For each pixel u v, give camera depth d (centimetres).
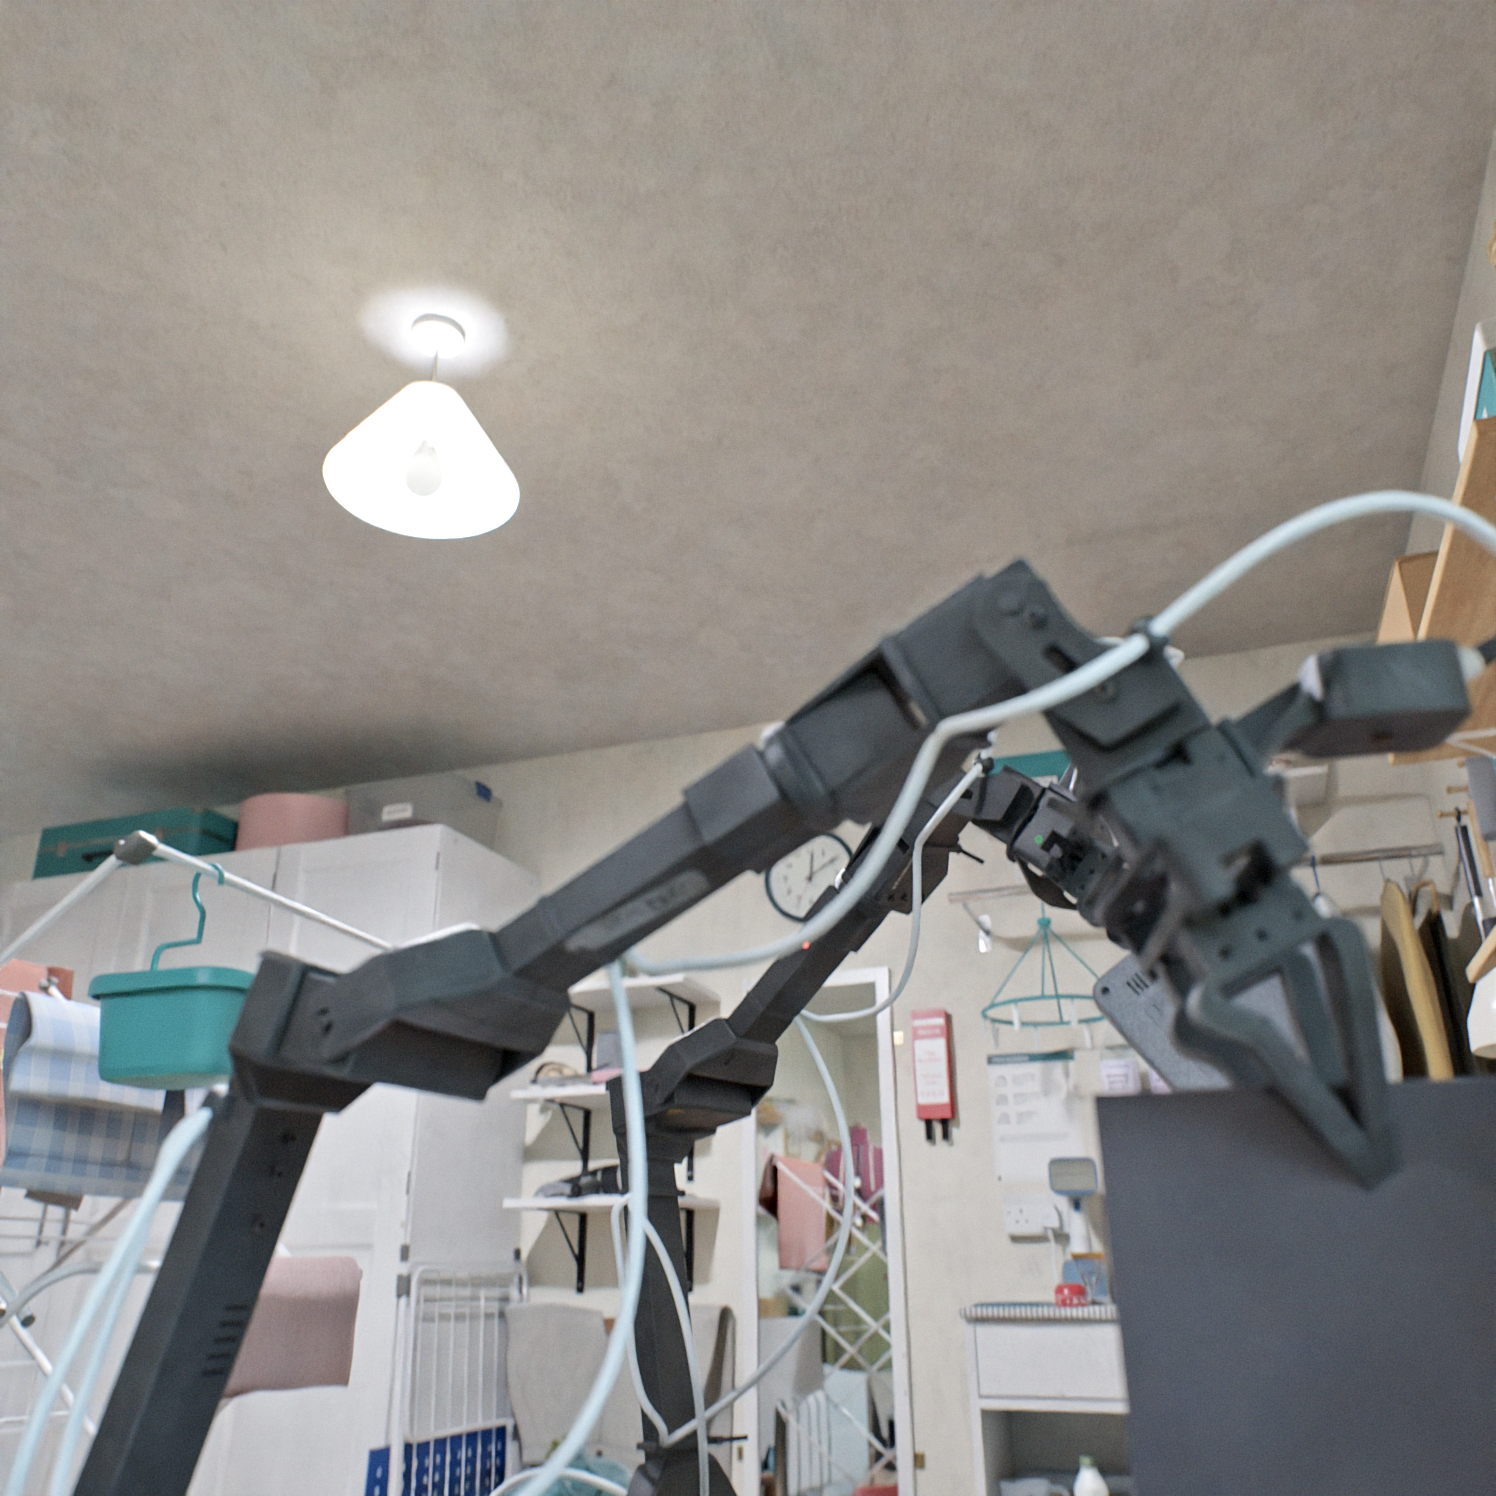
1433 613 145.7
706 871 50.1
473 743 382.6
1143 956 48.0
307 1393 288.3
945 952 328.6
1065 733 44.8
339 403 234.8
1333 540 280.5
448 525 219.2
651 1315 91.8
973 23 165.0
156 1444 51.4
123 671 336.5
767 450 248.7
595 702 356.1
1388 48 169.1
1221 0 162.5
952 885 334.2
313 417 238.6
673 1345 92.1
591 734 376.9
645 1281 93.0
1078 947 317.6
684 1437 89.5
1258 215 195.0
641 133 180.2
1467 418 131.0
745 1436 91.7
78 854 380.8
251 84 172.8
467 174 186.7
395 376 227.9
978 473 256.2
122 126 179.0
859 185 188.9
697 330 217.3
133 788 415.4
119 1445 50.5
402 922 324.5
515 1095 326.0
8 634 317.2
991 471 255.6
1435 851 272.6
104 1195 152.3
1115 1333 251.4
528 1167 347.0
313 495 262.0
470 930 50.6
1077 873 79.9
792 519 271.2
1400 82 173.8
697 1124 99.1
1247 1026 38.2
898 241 199.1
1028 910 325.1
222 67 170.4
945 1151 311.2
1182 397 234.7
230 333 217.6
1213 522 273.5
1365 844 303.3
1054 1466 276.9
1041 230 197.3
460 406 205.9
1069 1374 251.7
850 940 93.0
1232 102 176.4
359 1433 280.0
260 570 289.4
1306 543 281.6
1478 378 123.1
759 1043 95.6
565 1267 333.6
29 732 373.1
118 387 230.5
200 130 179.6
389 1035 50.5
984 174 187.3
